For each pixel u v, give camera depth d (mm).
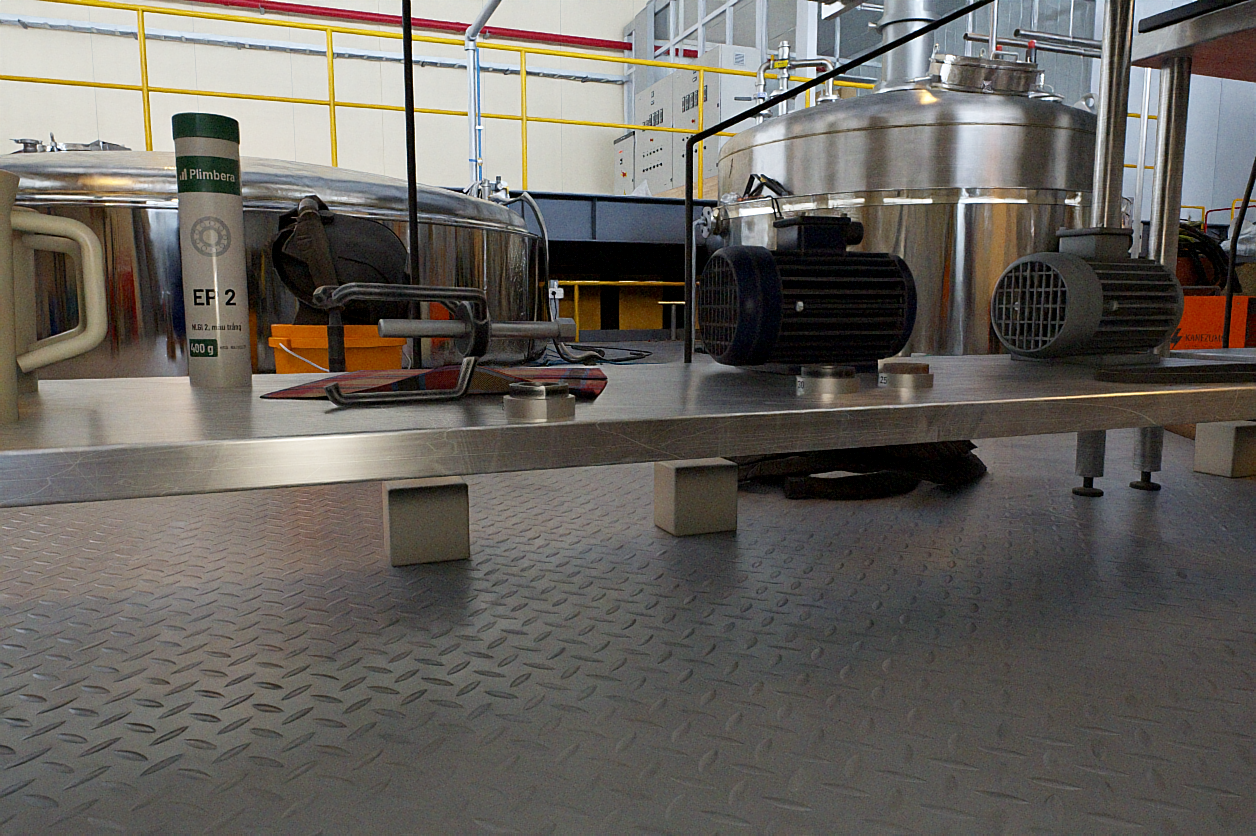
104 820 500
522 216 4319
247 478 480
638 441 563
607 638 773
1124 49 1263
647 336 7478
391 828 492
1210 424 1514
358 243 1728
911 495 1356
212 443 472
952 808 510
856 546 1068
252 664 718
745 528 1156
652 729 606
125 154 3179
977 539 1099
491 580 937
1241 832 487
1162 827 492
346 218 1805
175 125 753
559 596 885
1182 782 538
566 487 1420
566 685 677
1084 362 1057
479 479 1486
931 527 1159
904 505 1288
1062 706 640
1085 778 543
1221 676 692
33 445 452
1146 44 1318
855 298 932
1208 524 1173
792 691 666
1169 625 802
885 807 512
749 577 946
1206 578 941
